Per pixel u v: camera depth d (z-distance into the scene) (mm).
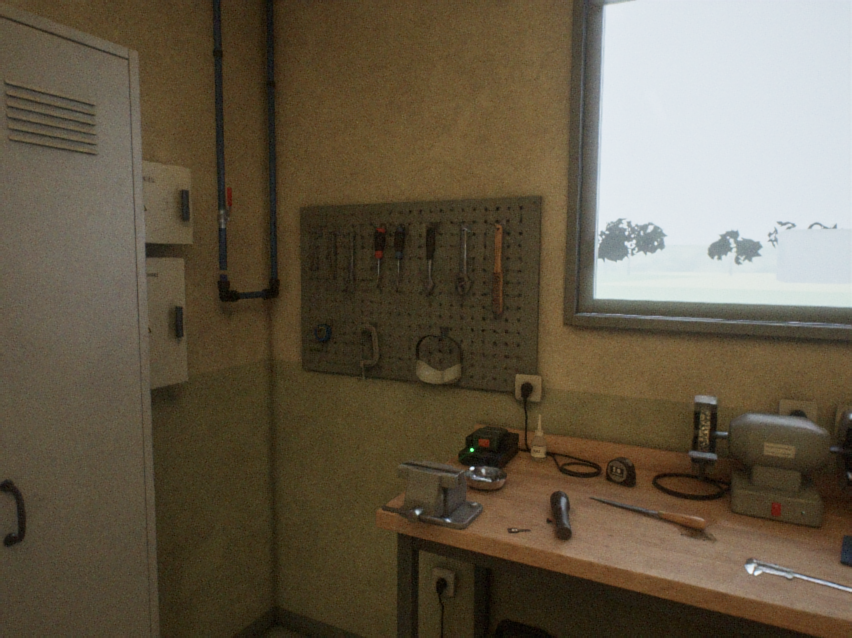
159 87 1810
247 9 2115
